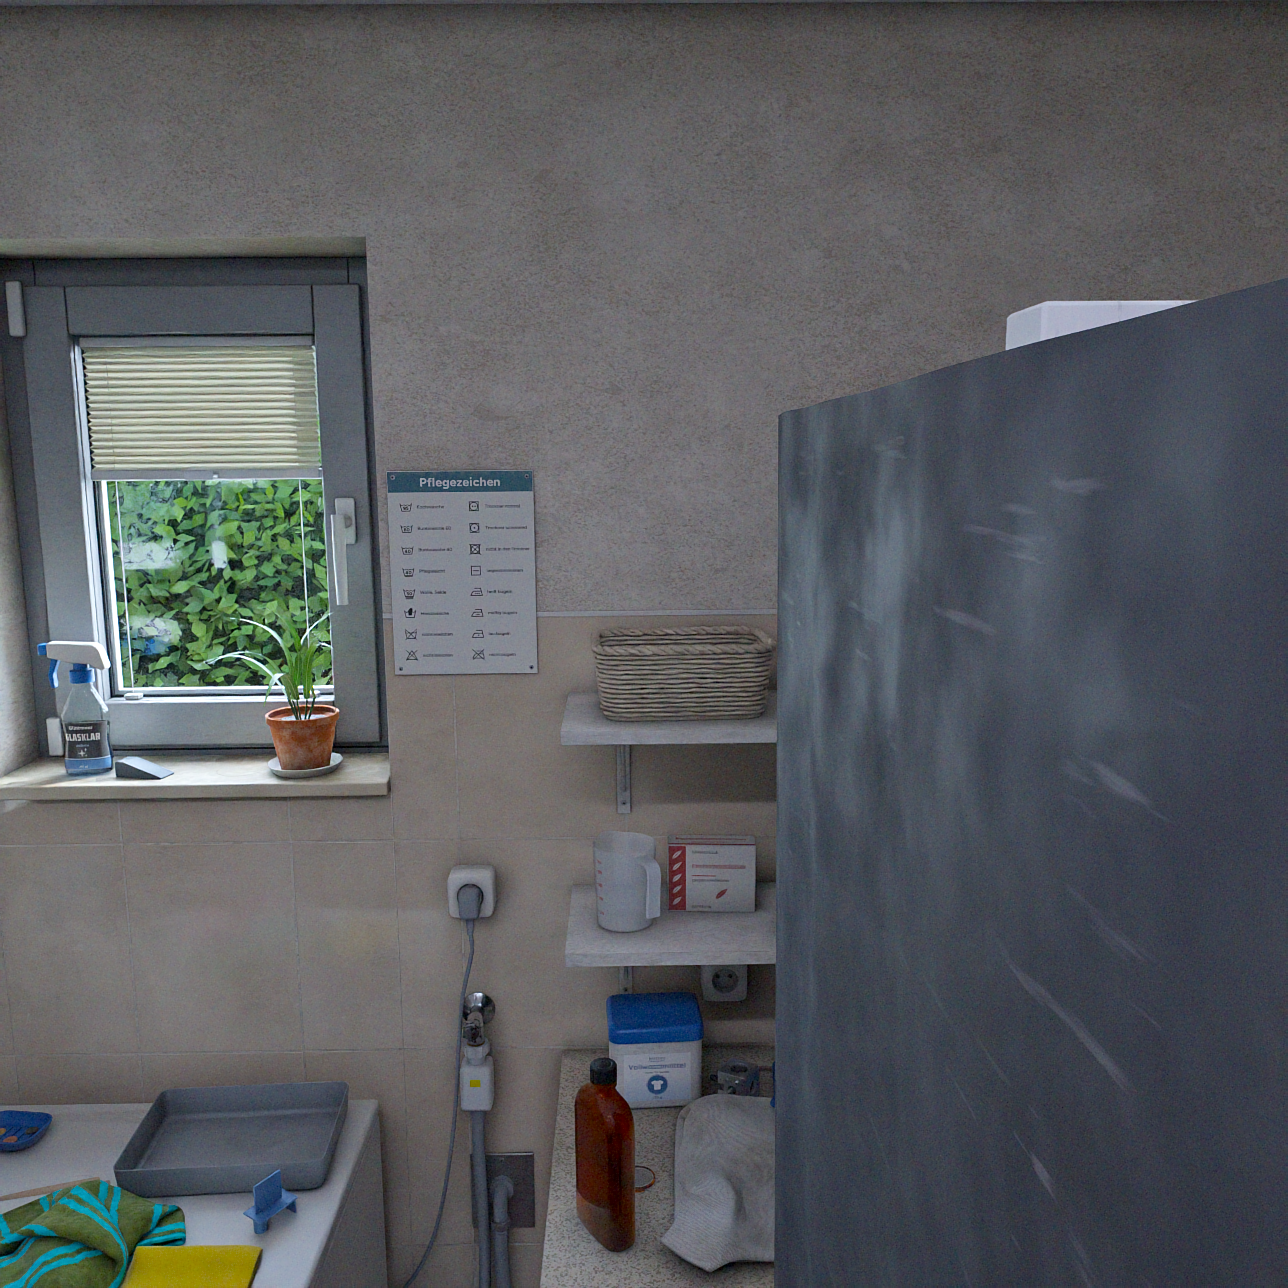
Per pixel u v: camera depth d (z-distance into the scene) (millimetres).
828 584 697
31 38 1490
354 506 1717
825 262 1551
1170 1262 281
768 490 1599
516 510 1593
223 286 1670
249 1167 1428
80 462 1712
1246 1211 248
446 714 1643
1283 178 1542
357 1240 1508
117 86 1501
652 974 1712
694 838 1592
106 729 1685
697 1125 1425
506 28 1497
